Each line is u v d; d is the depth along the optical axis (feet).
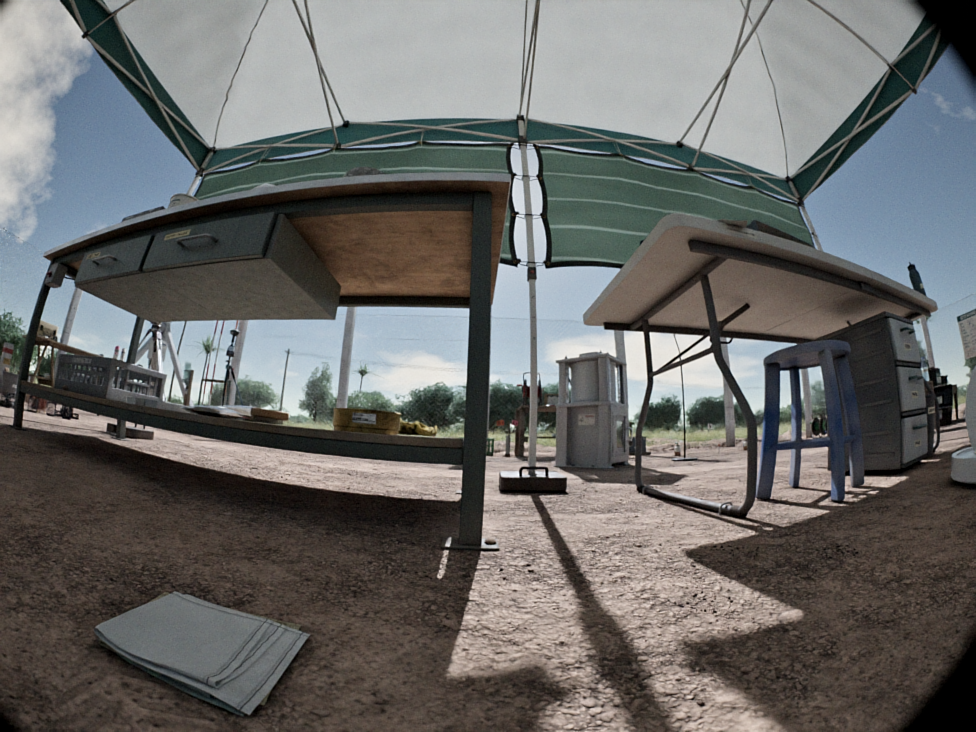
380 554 1.641
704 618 0.779
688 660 0.573
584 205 5.376
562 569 1.473
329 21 4.249
